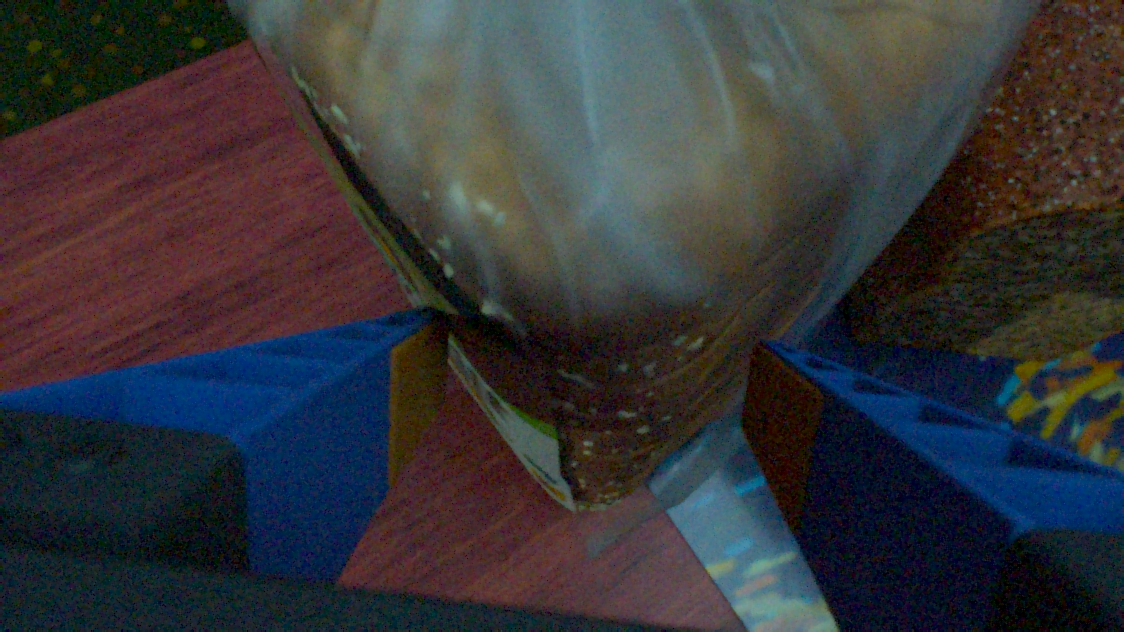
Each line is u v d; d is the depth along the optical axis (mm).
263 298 335
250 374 74
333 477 70
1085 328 275
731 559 272
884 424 69
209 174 372
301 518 62
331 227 355
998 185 219
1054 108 215
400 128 77
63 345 323
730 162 69
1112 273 233
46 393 56
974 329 289
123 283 340
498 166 70
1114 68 214
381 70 78
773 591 267
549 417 111
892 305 279
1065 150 210
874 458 69
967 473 59
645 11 67
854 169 82
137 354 321
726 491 285
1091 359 313
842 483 76
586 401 99
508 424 158
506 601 268
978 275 246
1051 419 299
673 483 287
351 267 343
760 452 107
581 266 68
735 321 99
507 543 278
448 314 101
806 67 72
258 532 54
